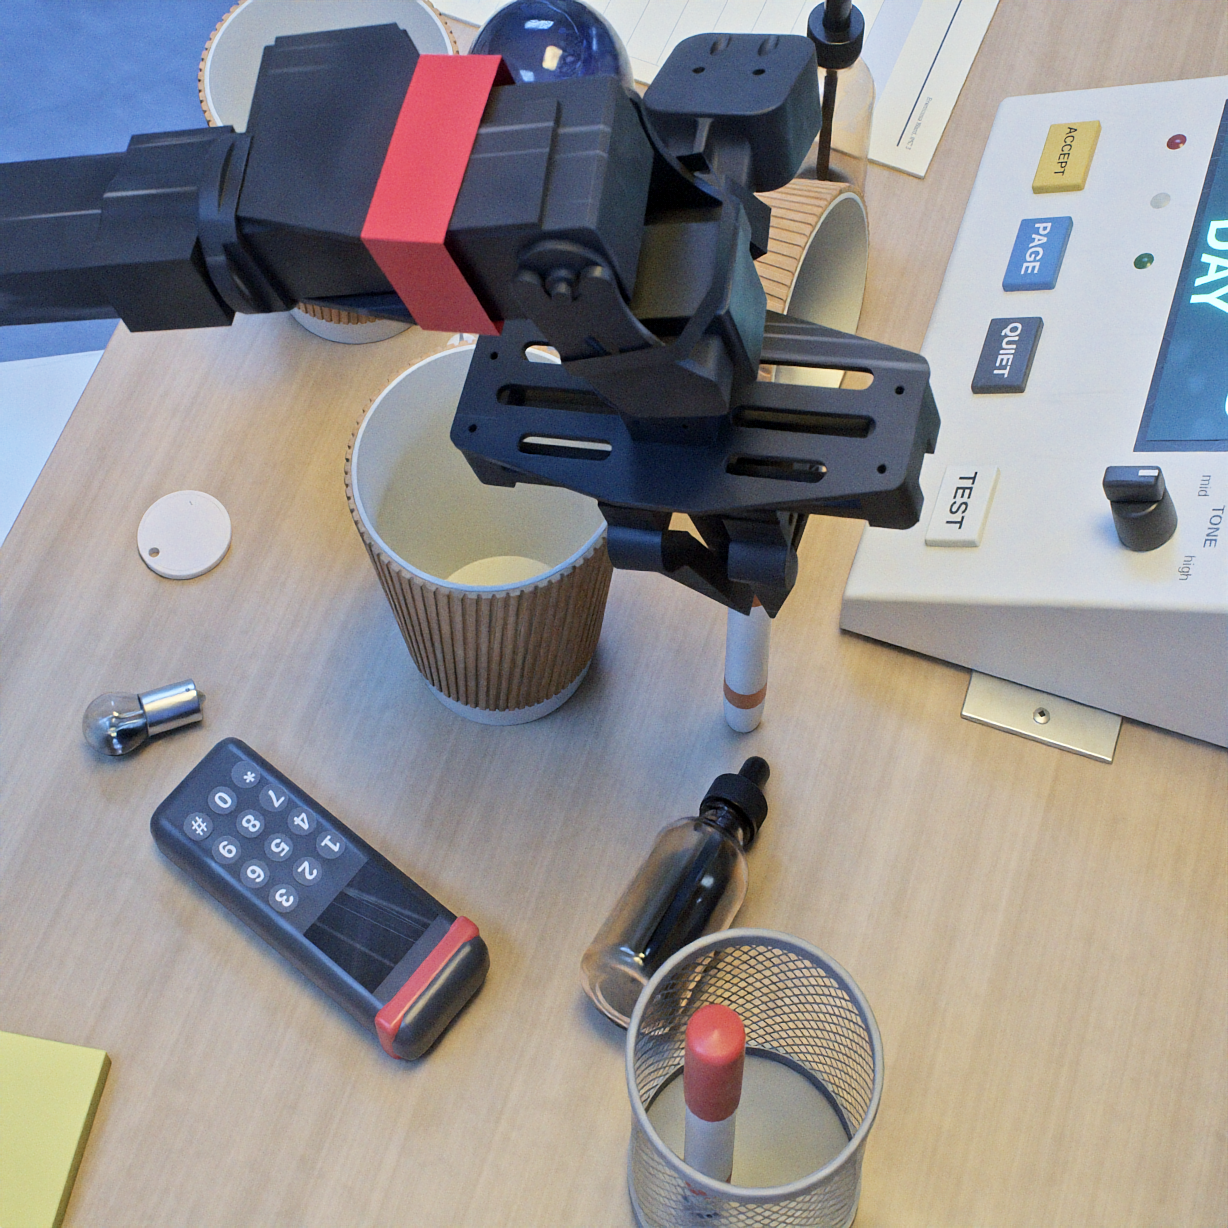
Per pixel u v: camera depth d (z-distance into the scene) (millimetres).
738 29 1053
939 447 901
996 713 881
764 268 868
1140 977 832
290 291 645
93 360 1199
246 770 846
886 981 831
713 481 682
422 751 878
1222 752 875
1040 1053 818
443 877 852
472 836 860
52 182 664
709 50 716
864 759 875
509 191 591
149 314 648
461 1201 794
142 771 875
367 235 600
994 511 871
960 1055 818
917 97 1033
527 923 843
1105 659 852
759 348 652
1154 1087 812
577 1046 820
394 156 608
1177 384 868
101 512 932
